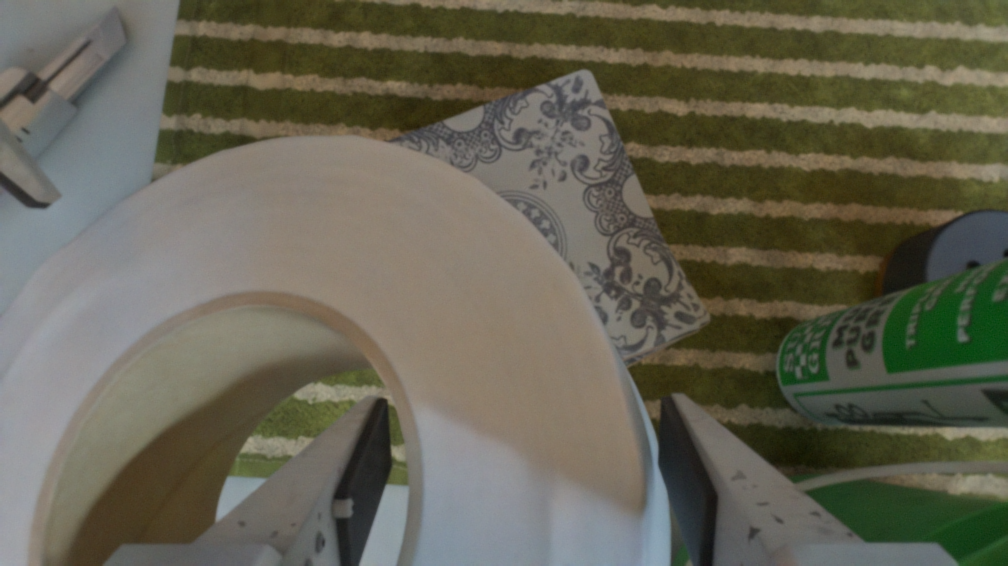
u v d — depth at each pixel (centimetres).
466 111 34.7
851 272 33.6
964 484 31.9
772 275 33.5
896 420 24.2
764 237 33.8
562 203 31.4
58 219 33.8
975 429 32.4
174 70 34.8
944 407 20.7
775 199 34.2
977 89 35.4
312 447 10.7
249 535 8.3
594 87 32.4
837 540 8.0
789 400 30.7
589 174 31.7
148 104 34.9
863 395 24.5
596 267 30.9
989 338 17.7
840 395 26.0
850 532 8.2
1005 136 35.0
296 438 31.7
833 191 34.3
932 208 34.3
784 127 34.9
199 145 34.1
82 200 34.0
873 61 35.6
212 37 35.2
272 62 35.0
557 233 31.1
